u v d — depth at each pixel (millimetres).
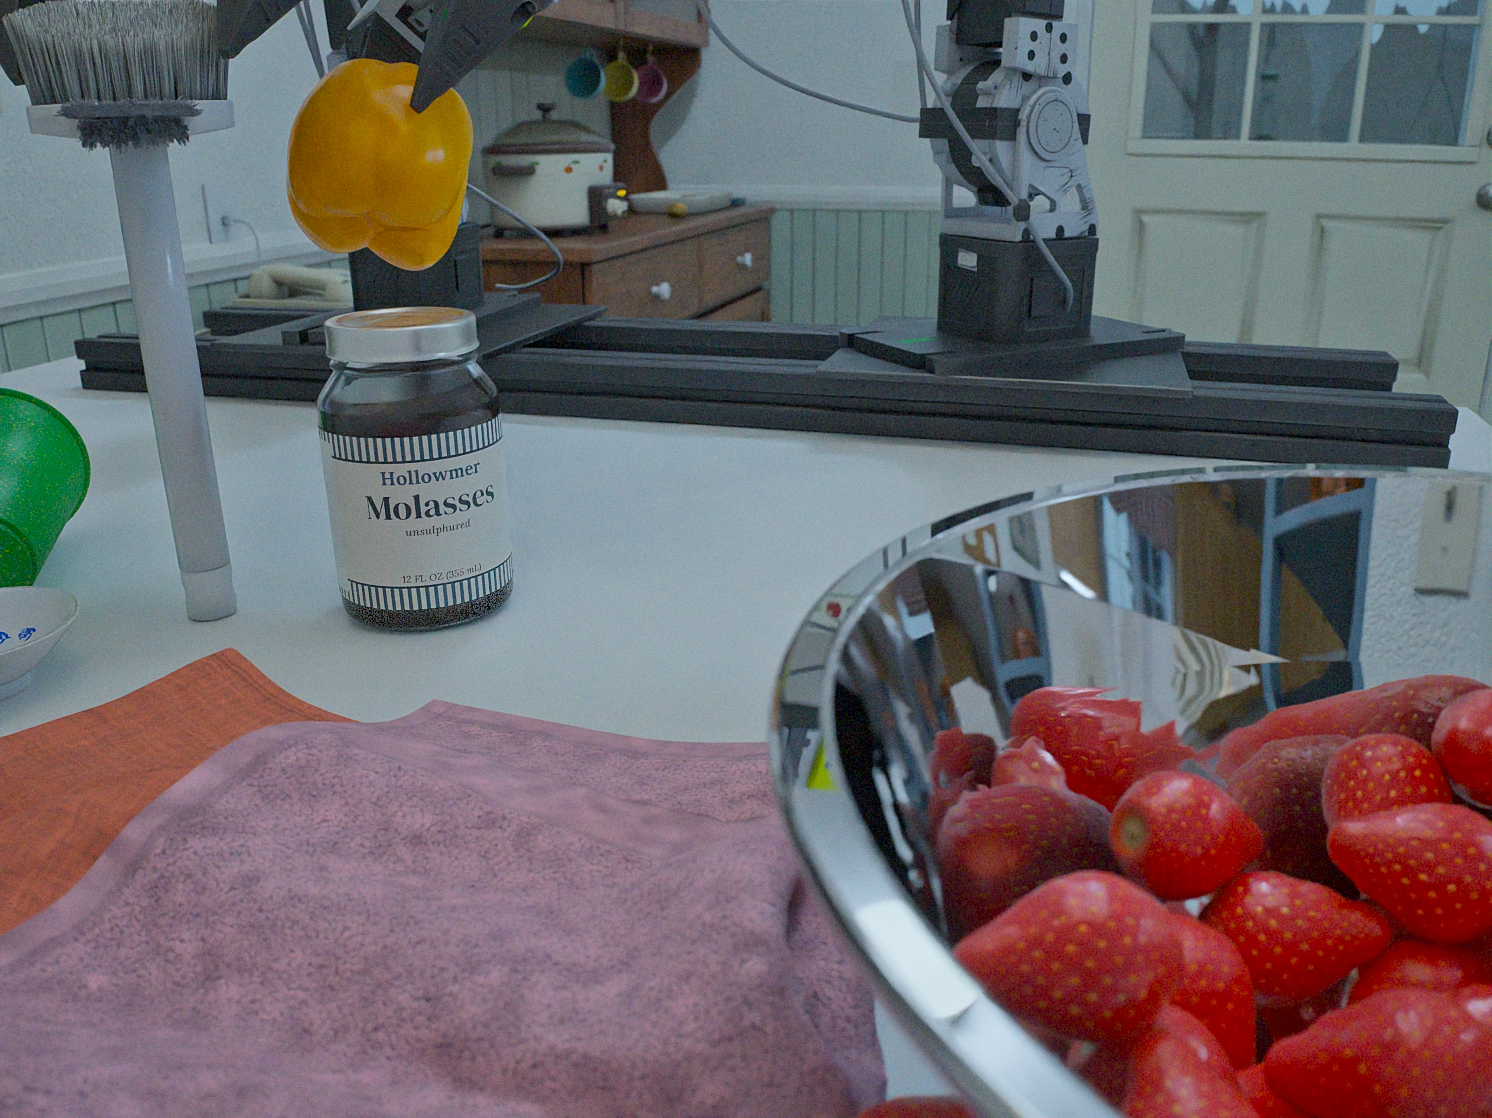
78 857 282
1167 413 706
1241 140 2830
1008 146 721
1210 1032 207
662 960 236
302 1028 241
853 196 3122
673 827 318
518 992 234
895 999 120
